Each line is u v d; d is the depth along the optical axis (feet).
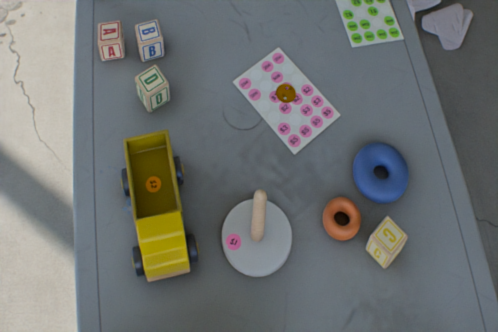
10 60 6.237
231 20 3.387
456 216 2.906
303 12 3.440
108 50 3.163
